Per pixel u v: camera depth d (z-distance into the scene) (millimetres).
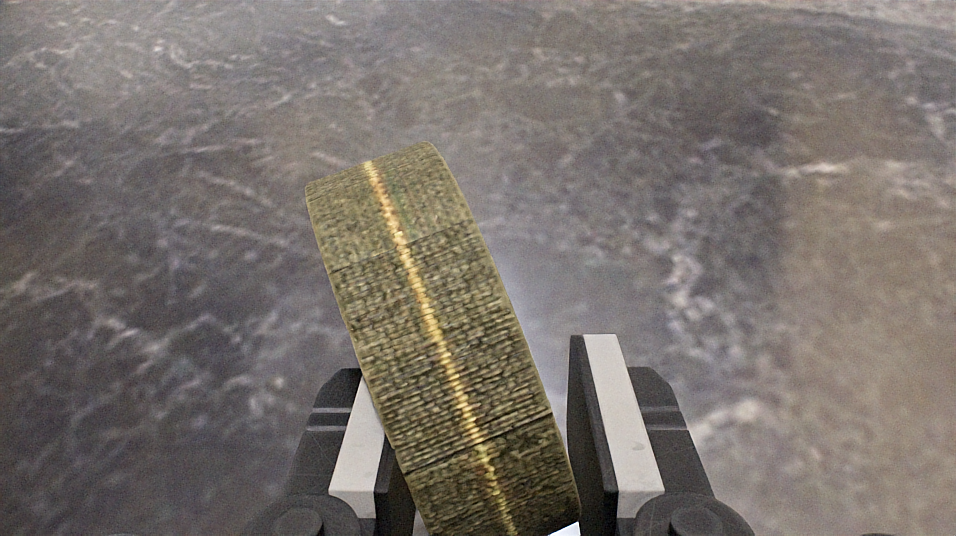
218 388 214
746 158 243
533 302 219
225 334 225
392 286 87
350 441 86
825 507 176
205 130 281
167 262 244
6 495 201
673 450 90
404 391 85
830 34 275
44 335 232
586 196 241
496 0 309
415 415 85
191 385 215
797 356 200
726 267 219
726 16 287
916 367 194
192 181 265
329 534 71
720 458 186
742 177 239
